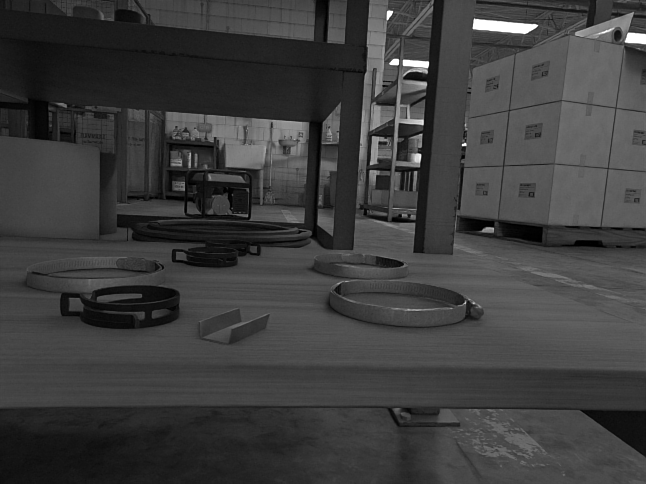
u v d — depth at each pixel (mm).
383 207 5084
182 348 207
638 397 215
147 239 930
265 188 7769
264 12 7466
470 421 628
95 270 369
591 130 3170
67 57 774
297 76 802
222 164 7650
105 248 485
